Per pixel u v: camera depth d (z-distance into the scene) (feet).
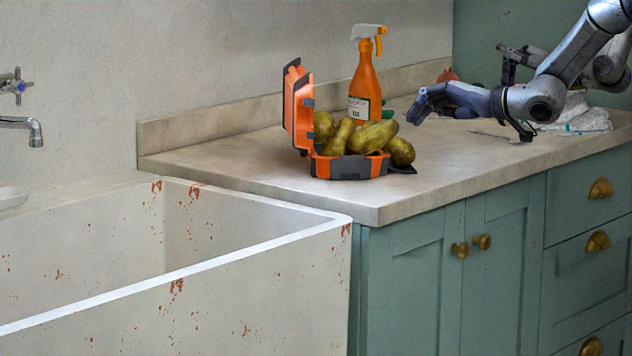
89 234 9.043
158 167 9.707
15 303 8.652
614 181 11.051
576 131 10.643
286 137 10.400
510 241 10.031
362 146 9.126
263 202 8.949
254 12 10.509
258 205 8.979
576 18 11.701
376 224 8.642
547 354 10.660
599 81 10.437
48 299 8.852
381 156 9.211
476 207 9.570
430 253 9.283
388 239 8.856
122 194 9.215
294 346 8.330
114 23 9.479
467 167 9.576
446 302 9.473
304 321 8.361
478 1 12.260
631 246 11.462
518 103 9.184
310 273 8.325
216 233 9.240
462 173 9.416
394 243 8.913
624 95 11.551
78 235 8.973
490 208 9.709
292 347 8.317
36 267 8.743
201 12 10.089
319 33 11.113
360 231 8.736
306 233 8.292
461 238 9.488
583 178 10.654
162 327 7.450
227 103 10.375
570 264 10.710
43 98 9.115
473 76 12.427
